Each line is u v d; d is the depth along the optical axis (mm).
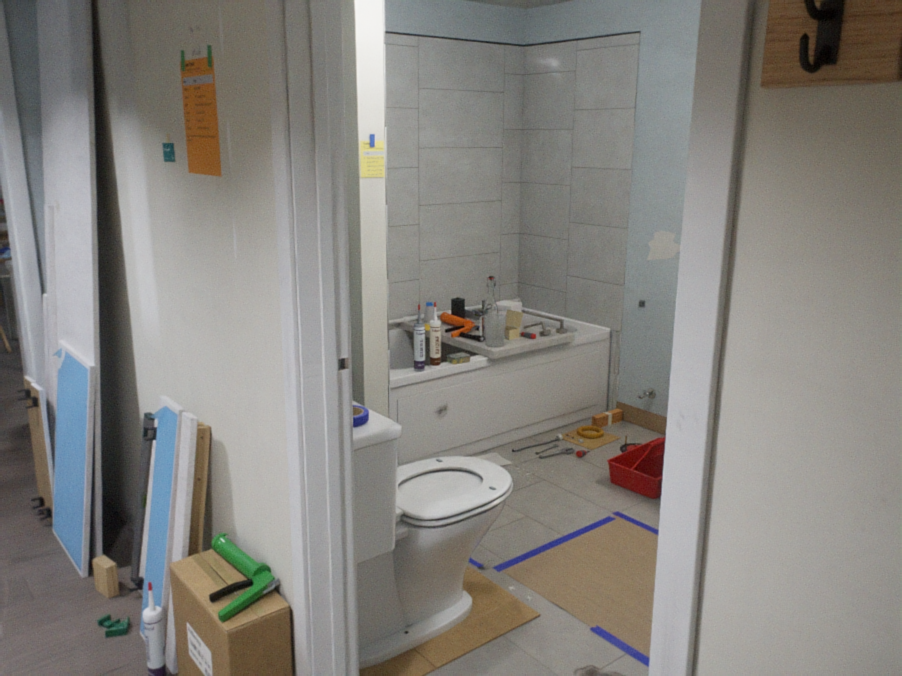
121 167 2536
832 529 832
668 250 3947
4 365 5272
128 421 2921
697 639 993
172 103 2111
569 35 4244
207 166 1989
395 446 2069
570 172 4368
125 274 2678
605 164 4168
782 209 822
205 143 1977
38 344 3209
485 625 2494
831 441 818
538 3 4278
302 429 1789
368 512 2059
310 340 1746
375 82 3020
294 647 2008
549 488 3475
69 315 2877
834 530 830
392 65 3986
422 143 4191
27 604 2619
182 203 2165
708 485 944
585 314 4436
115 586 2657
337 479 1854
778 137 814
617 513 3248
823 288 800
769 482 880
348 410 1847
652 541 3028
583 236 4362
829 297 797
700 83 859
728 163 846
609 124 4109
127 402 2894
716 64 841
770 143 822
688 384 928
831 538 834
